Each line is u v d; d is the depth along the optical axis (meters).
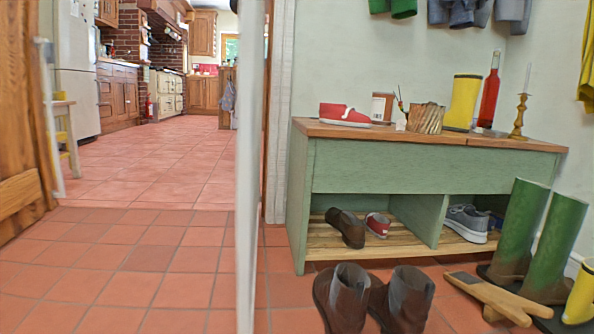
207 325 0.637
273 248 1.002
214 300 0.723
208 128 4.095
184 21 5.173
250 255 0.363
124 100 3.508
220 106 3.959
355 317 0.542
